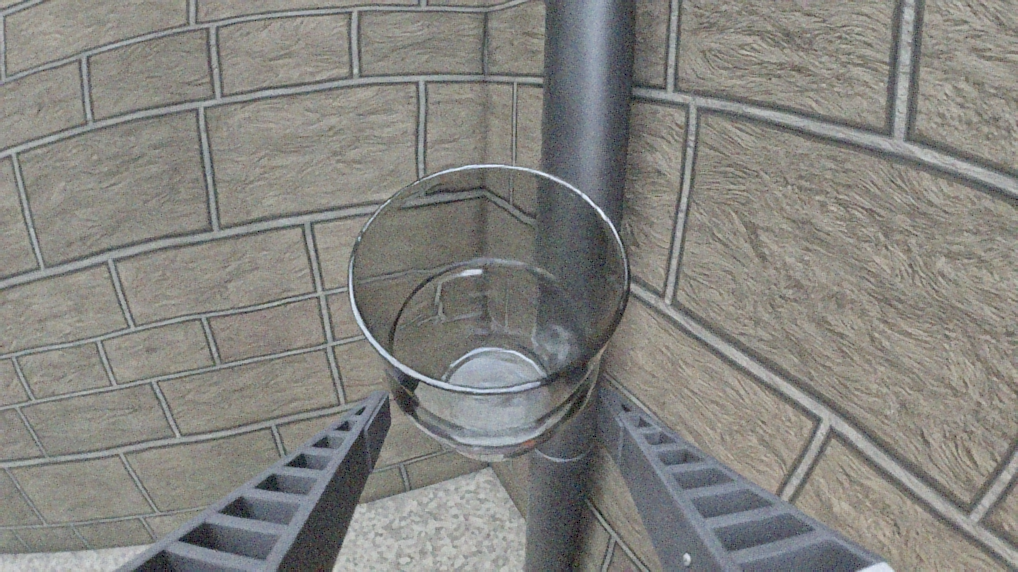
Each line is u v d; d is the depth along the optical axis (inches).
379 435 5.73
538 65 31.13
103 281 29.55
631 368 27.98
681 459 4.63
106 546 36.35
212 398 38.17
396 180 39.24
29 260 25.07
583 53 19.47
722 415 21.52
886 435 13.44
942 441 11.25
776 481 18.60
